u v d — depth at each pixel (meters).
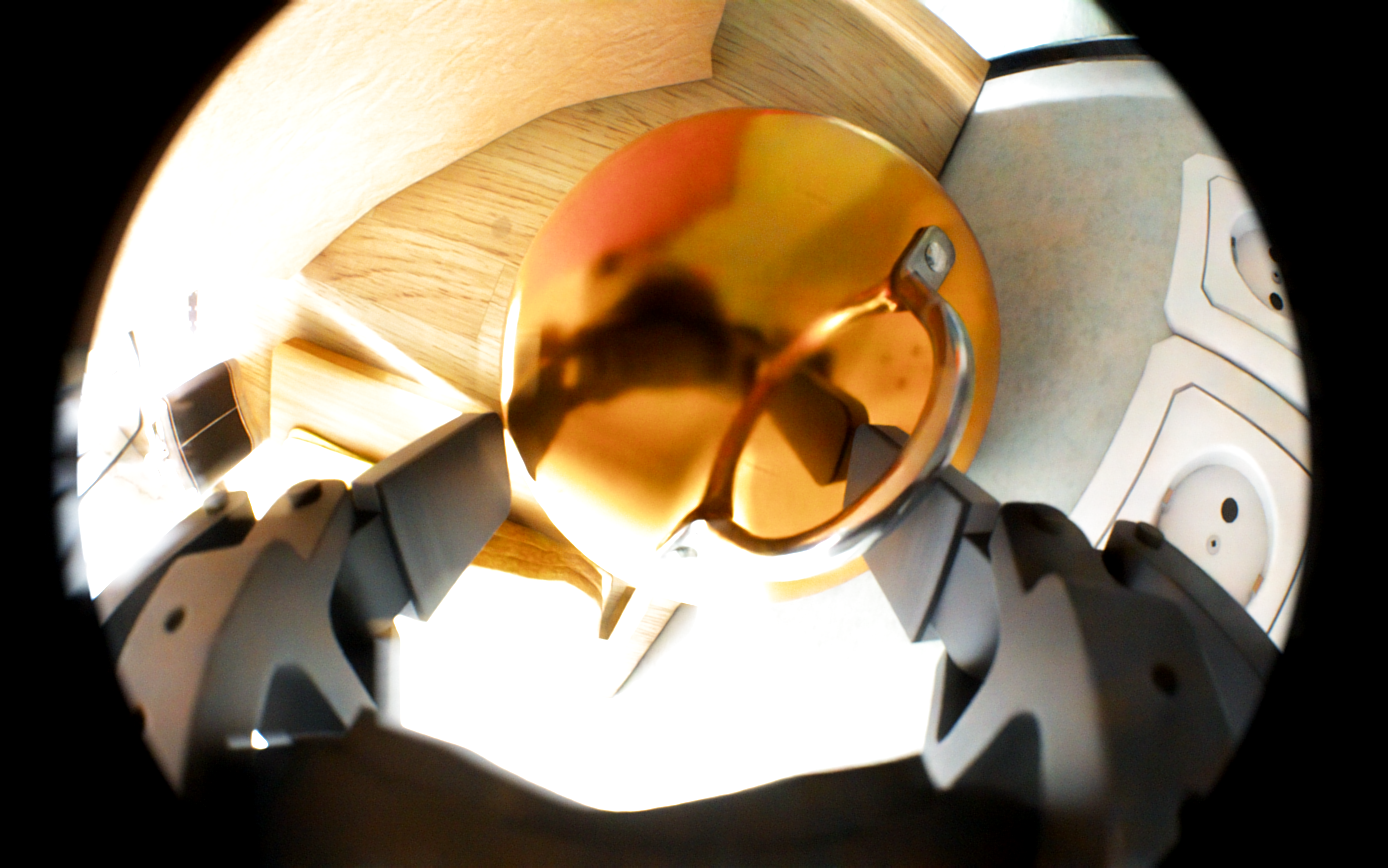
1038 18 0.450
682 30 0.093
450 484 0.058
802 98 0.148
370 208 0.136
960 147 0.160
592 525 0.086
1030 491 0.098
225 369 0.135
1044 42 0.533
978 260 0.070
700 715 0.211
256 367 0.156
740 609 0.222
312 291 0.150
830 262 0.064
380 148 0.088
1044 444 0.097
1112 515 0.063
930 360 0.076
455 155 0.133
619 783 0.261
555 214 0.060
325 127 0.056
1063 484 0.087
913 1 0.106
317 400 0.163
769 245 0.062
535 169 0.152
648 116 0.147
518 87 0.101
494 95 0.099
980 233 0.140
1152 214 0.054
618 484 0.080
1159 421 0.054
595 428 0.075
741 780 0.157
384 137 0.083
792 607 0.184
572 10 0.065
